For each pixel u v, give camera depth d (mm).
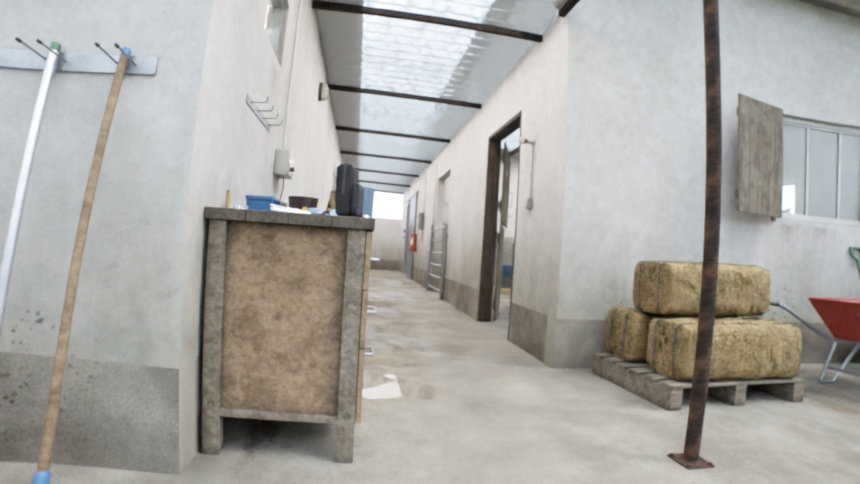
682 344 2244
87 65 1255
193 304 1402
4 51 1222
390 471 1470
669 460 1595
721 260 3236
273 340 1504
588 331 3085
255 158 2121
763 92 3318
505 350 3588
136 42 1282
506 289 9704
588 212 3096
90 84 1263
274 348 1504
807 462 1572
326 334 1526
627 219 3134
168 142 1294
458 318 5218
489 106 5164
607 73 3135
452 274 6605
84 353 1251
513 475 1482
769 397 2405
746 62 3301
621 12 3162
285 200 3087
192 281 1385
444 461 1573
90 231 1260
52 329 1239
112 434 1257
